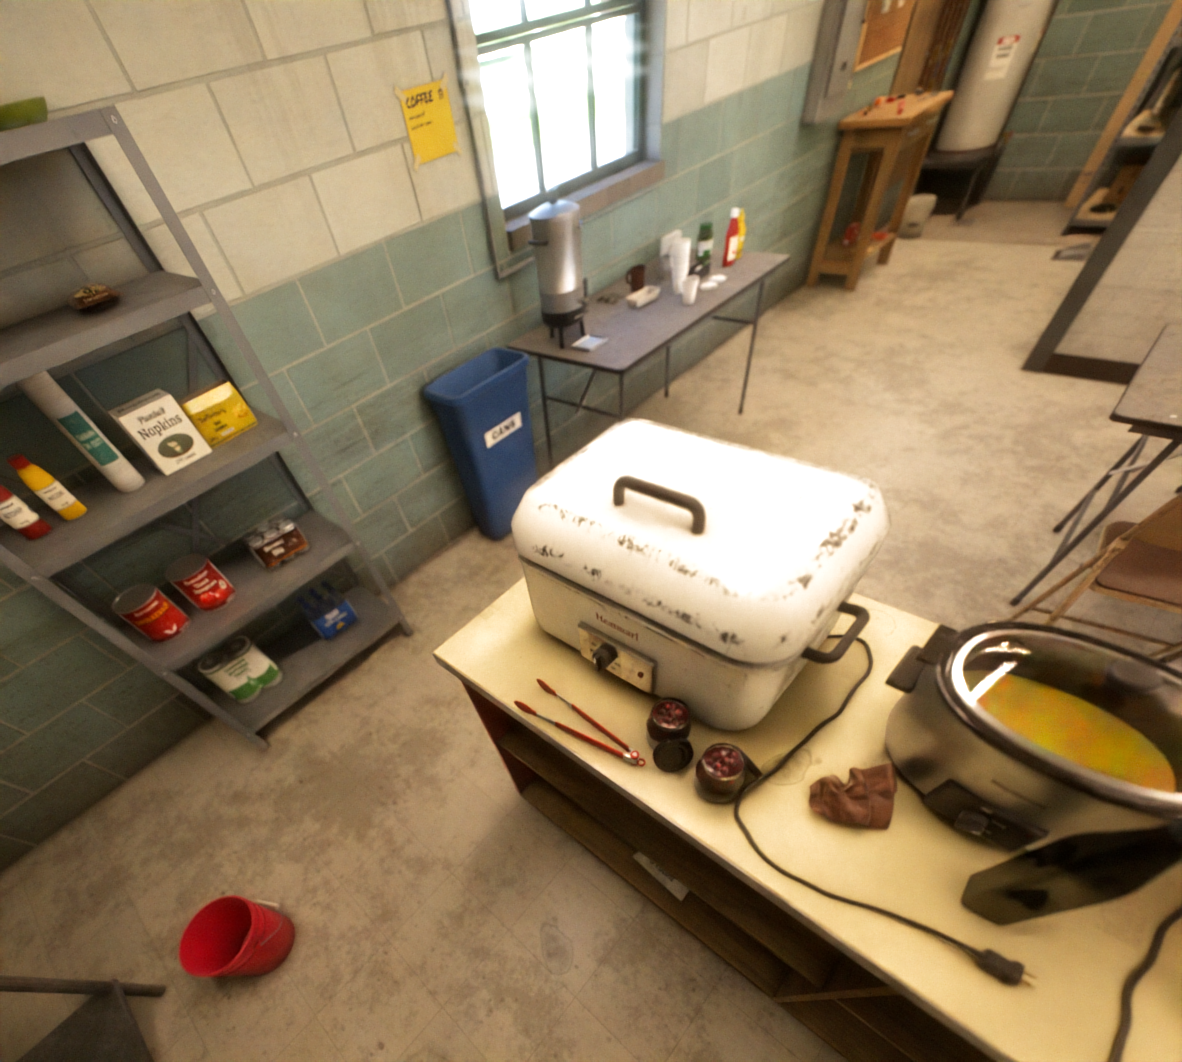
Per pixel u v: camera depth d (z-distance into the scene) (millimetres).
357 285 1773
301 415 1857
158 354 1487
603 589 703
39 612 1595
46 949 1717
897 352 3263
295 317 1688
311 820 1864
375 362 1952
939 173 4719
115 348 1416
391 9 1470
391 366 2005
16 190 1166
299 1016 1487
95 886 1830
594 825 1577
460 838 1741
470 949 1529
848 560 615
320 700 2204
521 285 2241
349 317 1807
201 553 1850
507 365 2278
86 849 1927
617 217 2429
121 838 1934
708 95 2451
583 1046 1349
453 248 1946
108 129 1003
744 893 1057
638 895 1552
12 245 1201
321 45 1404
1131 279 2474
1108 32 3725
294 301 1663
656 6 2088
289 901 1695
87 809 2033
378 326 1892
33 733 1756
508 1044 1375
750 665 628
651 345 2089
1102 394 2698
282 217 1532
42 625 1617
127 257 1344
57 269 1269
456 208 1881
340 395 1921
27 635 1602
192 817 1944
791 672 705
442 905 1617
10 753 1735
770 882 667
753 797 737
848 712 795
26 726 1729
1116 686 508
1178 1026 530
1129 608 1902
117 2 1136
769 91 2730
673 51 2196
